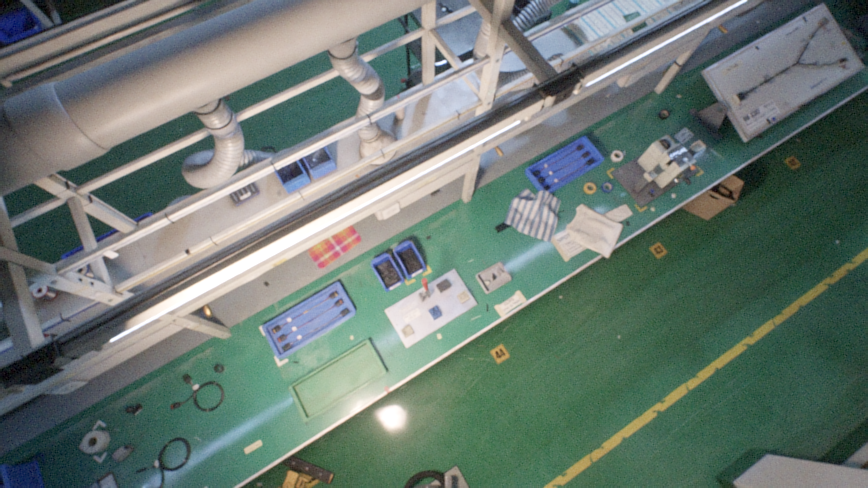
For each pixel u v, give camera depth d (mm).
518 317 2915
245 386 1995
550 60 1911
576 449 2637
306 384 1991
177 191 3228
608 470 2598
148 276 1321
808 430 2681
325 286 2161
